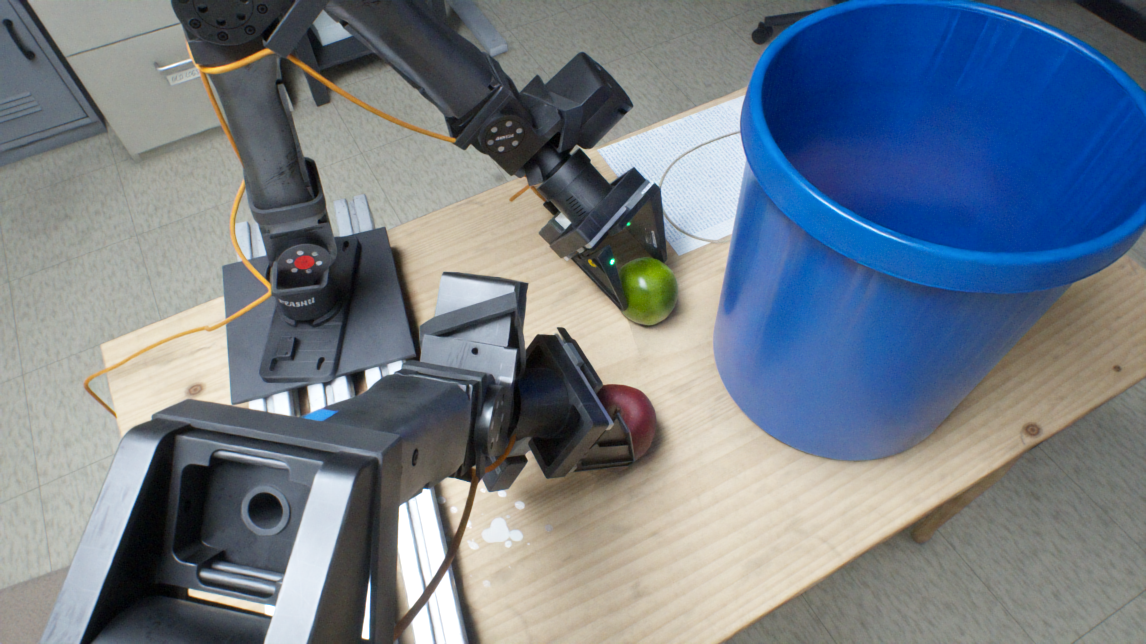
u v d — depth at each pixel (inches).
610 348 32.92
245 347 31.18
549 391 23.36
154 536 11.15
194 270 73.72
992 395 31.18
